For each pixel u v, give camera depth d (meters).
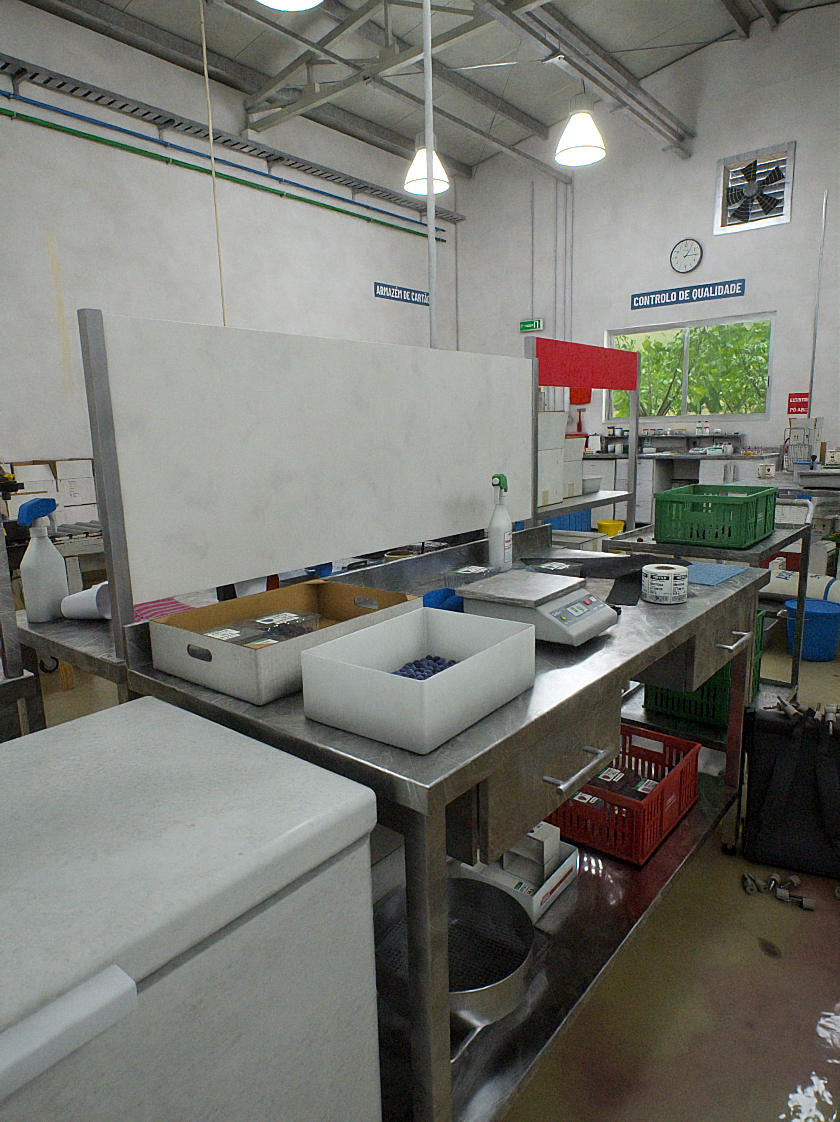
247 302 7.124
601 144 5.714
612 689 1.198
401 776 0.848
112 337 1.221
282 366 1.506
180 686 1.164
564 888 1.614
